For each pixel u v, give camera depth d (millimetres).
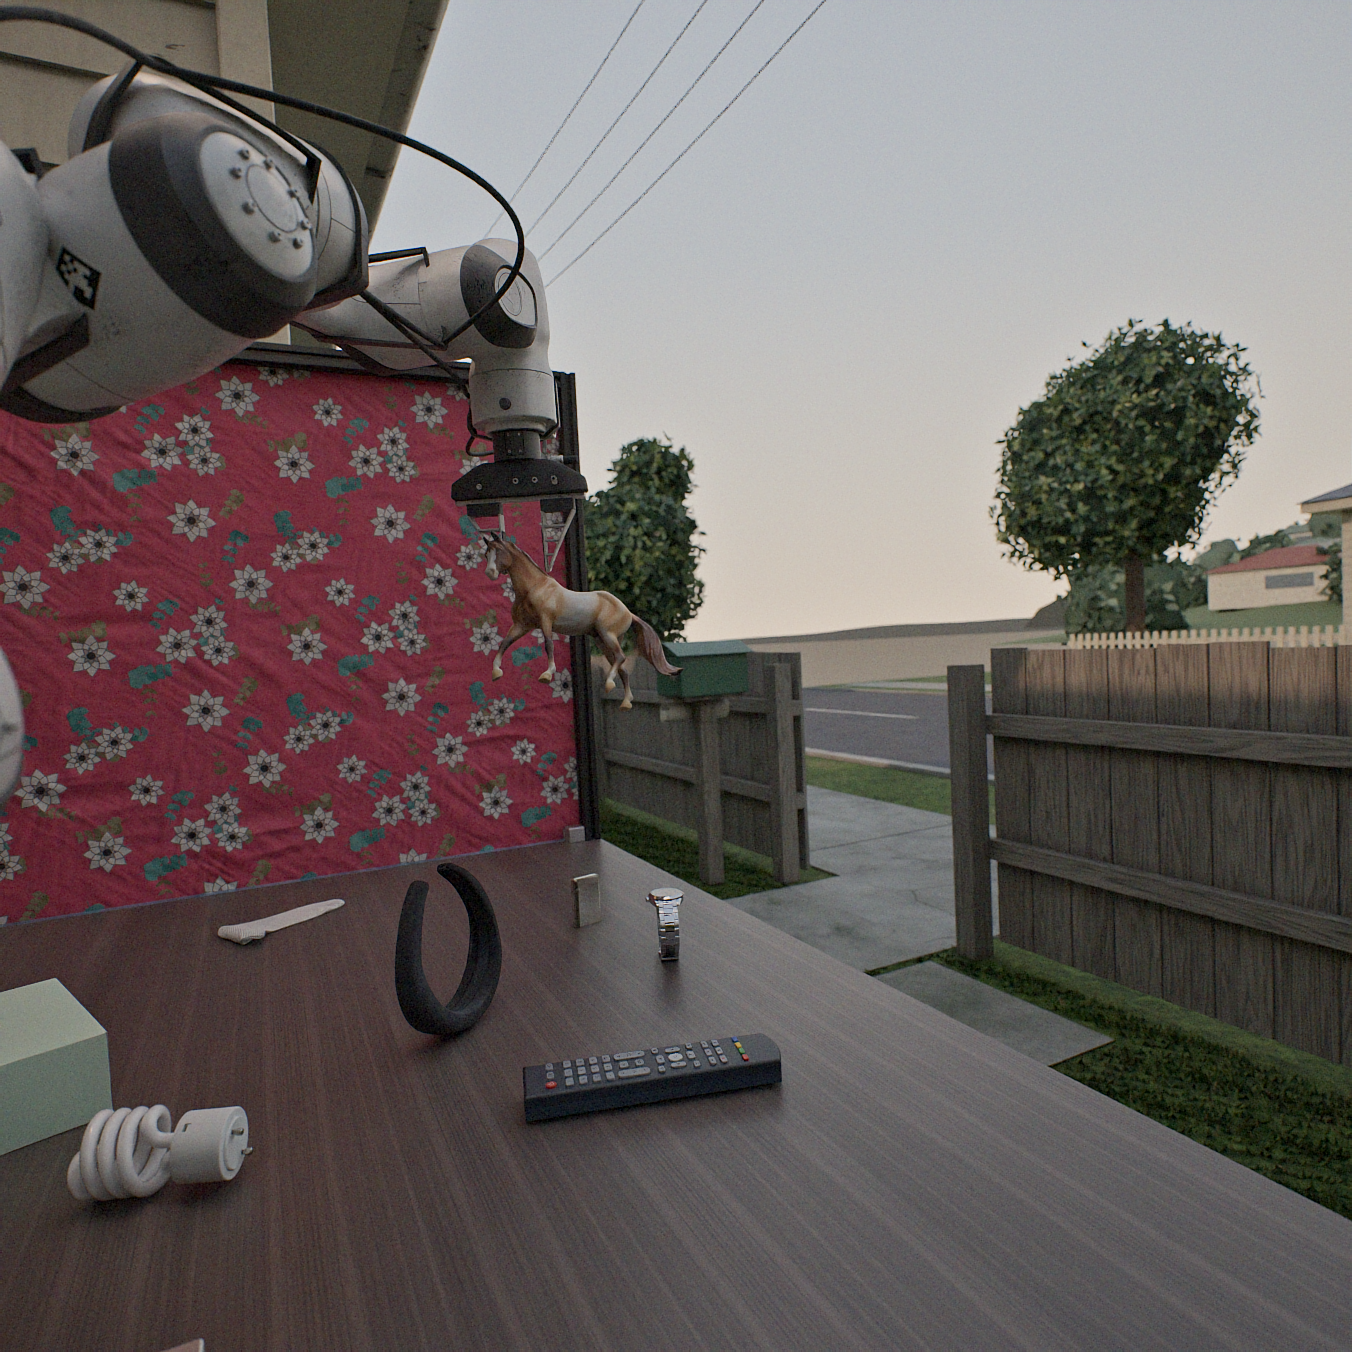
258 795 1357
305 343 3575
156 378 464
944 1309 450
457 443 1482
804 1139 608
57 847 1243
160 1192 583
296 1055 776
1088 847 2760
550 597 899
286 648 1370
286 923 1158
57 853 1243
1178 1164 559
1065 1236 499
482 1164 597
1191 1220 507
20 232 368
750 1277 479
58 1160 628
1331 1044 2170
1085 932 2791
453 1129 643
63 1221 558
